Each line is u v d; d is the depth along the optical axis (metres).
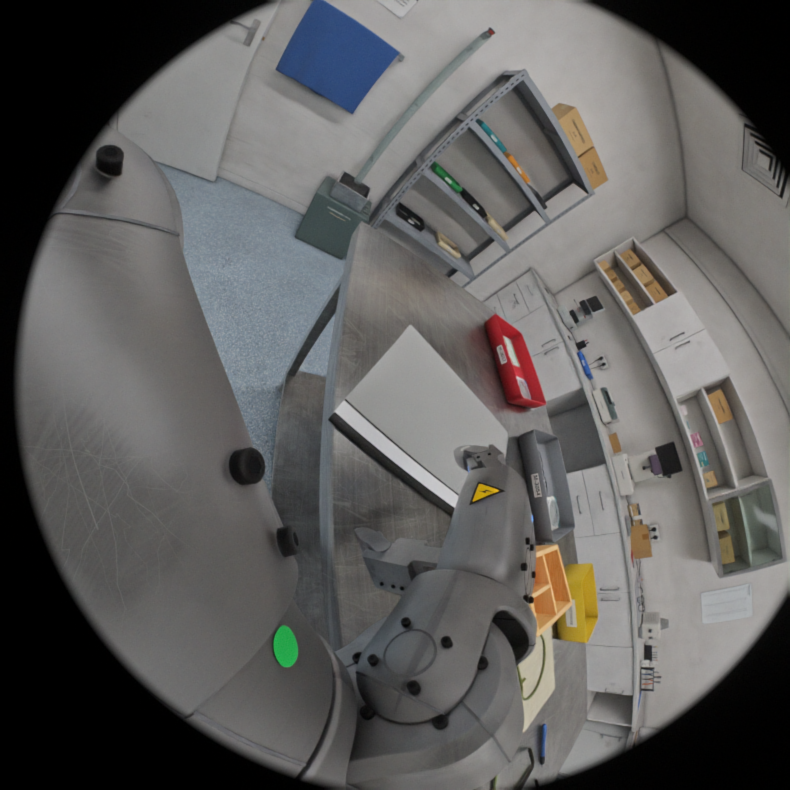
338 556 0.193
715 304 1.301
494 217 1.775
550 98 0.887
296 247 1.396
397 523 0.251
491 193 1.575
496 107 0.985
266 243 1.231
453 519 0.112
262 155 1.062
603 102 0.829
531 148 1.227
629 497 1.627
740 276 1.105
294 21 0.396
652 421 1.639
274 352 1.071
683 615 0.914
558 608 0.254
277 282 1.210
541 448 0.597
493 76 0.804
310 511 0.751
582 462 2.012
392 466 0.274
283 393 0.855
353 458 0.250
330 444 0.245
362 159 1.263
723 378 1.079
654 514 1.422
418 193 1.554
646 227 1.708
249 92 0.675
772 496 0.637
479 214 1.531
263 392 0.968
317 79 0.703
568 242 1.988
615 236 1.866
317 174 1.296
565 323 2.132
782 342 0.822
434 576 0.077
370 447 0.265
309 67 0.627
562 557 0.482
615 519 1.264
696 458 1.130
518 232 1.911
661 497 1.422
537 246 2.049
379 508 0.245
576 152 1.040
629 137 1.001
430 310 0.482
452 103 0.970
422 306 0.467
